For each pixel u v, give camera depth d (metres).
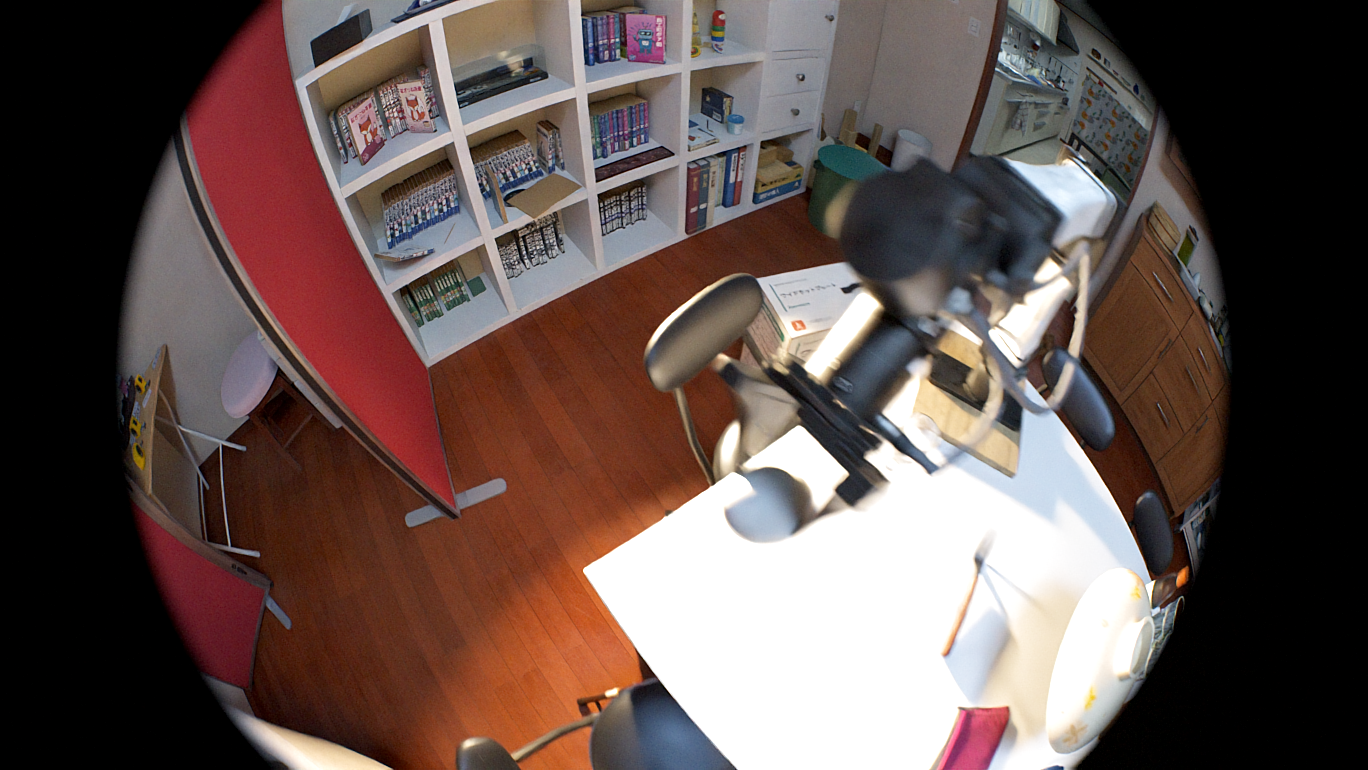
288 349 0.542
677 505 1.285
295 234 0.612
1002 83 1.932
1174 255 0.908
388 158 0.944
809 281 1.206
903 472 0.595
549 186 1.428
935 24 1.565
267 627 0.901
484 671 0.990
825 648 0.467
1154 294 0.988
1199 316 0.705
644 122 1.534
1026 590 0.475
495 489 1.279
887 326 0.235
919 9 1.571
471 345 1.591
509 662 1.013
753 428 0.311
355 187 0.916
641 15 1.093
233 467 1.234
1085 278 0.271
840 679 0.443
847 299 1.173
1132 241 1.134
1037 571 0.489
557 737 0.550
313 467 1.286
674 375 0.765
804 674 0.450
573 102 1.180
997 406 0.240
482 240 1.326
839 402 0.239
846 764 0.372
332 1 0.575
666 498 1.296
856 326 0.249
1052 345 1.591
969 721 0.369
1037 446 0.609
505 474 1.323
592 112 1.417
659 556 0.536
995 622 0.457
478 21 0.981
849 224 0.191
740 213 1.997
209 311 0.923
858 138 2.570
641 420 1.434
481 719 0.904
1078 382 0.734
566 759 0.861
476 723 0.894
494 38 1.065
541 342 1.598
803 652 0.466
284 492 1.216
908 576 0.512
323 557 1.109
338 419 0.710
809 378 0.251
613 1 1.173
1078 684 0.220
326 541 1.143
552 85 1.136
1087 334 1.467
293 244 0.600
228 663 0.605
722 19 1.339
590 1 1.132
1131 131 1.334
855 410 0.245
